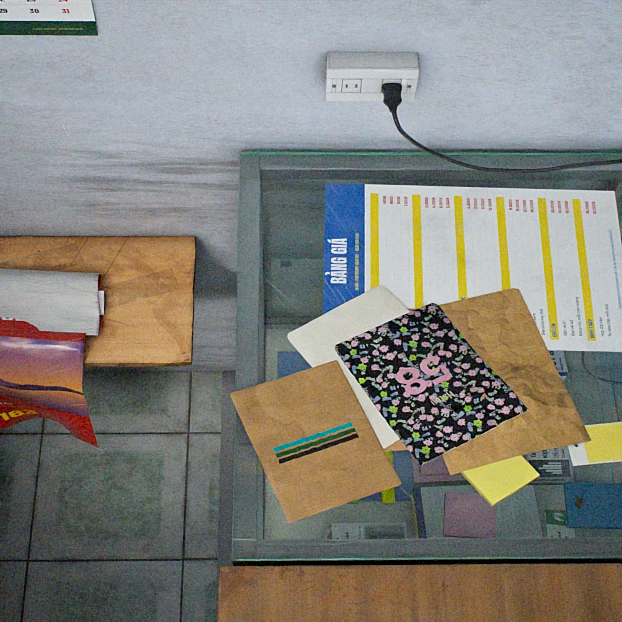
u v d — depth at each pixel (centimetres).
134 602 230.6
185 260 199.8
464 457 151.5
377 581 144.1
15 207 193.2
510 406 153.8
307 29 153.6
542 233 171.2
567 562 148.9
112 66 160.0
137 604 230.4
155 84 163.7
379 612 142.1
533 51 158.3
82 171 183.6
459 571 145.0
